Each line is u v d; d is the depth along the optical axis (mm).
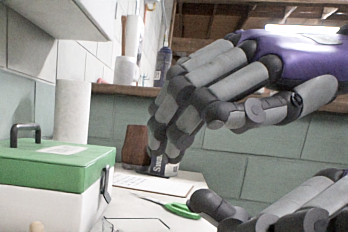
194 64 417
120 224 646
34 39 1085
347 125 1333
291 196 265
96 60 1850
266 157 1433
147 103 1474
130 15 2394
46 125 1294
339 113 1328
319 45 396
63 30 1108
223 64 385
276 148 1411
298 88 381
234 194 1500
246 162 1456
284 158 1419
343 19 5811
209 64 391
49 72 1244
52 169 463
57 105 1120
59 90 1102
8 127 1011
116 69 1476
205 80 390
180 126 391
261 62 368
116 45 2255
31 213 487
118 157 1568
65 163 458
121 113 1510
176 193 957
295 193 267
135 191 959
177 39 7999
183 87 388
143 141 1305
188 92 393
